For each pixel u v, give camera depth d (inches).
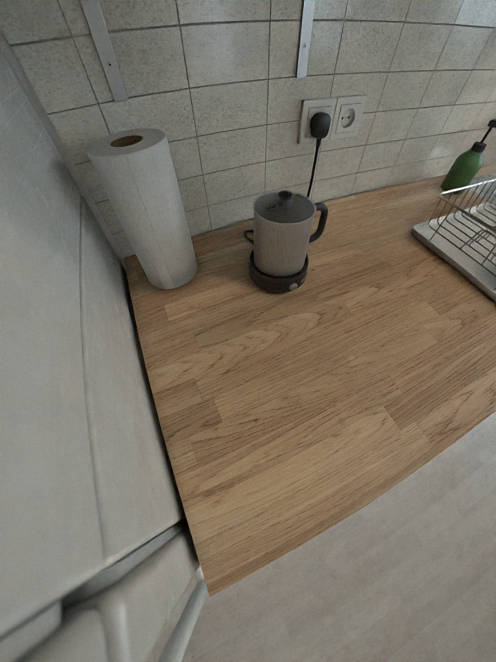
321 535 36.37
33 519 4.05
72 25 10.28
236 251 21.73
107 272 16.04
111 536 5.94
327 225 23.83
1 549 3.31
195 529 10.76
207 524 10.88
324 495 11.45
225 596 32.35
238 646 29.27
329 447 12.73
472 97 22.97
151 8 10.90
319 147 21.26
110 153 11.09
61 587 3.98
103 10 10.31
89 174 15.68
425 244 21.97
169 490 11.55
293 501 11.36
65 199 12.27
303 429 13.32
